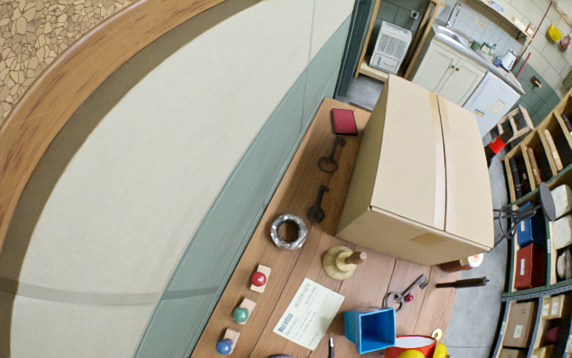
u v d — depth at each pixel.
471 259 0.335
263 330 0.362
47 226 0.050
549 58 0.781
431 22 1.267
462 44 1.237
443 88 1.612
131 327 0.124
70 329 0.054
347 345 0.344
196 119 0.151
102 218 0.089
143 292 0.141
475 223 0.263
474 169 0.319
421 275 0.418
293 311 0.386
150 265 0.146
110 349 0.090
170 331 0.208
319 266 0.441
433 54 1.413
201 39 0.116
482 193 0.292
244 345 0.340
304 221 0.495
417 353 0.226
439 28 1.426
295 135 0.525
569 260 0.460
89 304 0.078
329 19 0.378
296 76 0.342
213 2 0.085
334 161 0.574
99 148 0.077
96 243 0.086
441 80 1.560
